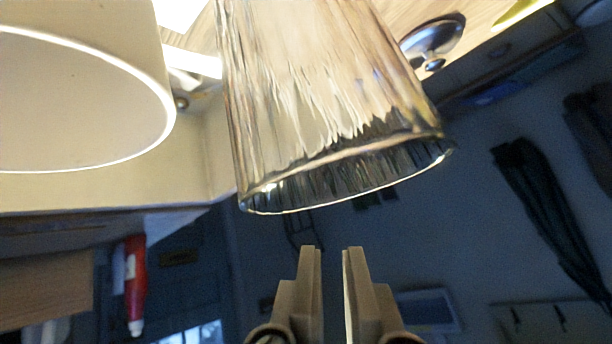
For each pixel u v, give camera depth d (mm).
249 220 2696
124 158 118
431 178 1966
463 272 1764
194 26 198
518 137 1639
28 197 475
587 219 1404
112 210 569
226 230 2506
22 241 553
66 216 520
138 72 75
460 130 1866
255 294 2397
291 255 2802
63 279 699
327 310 2479
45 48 128
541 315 1470
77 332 1648
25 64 121
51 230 549
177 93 654
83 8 69
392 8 226
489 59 1473
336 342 2376
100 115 124
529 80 1583
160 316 1938
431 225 1932
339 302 2398
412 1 225
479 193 1749
